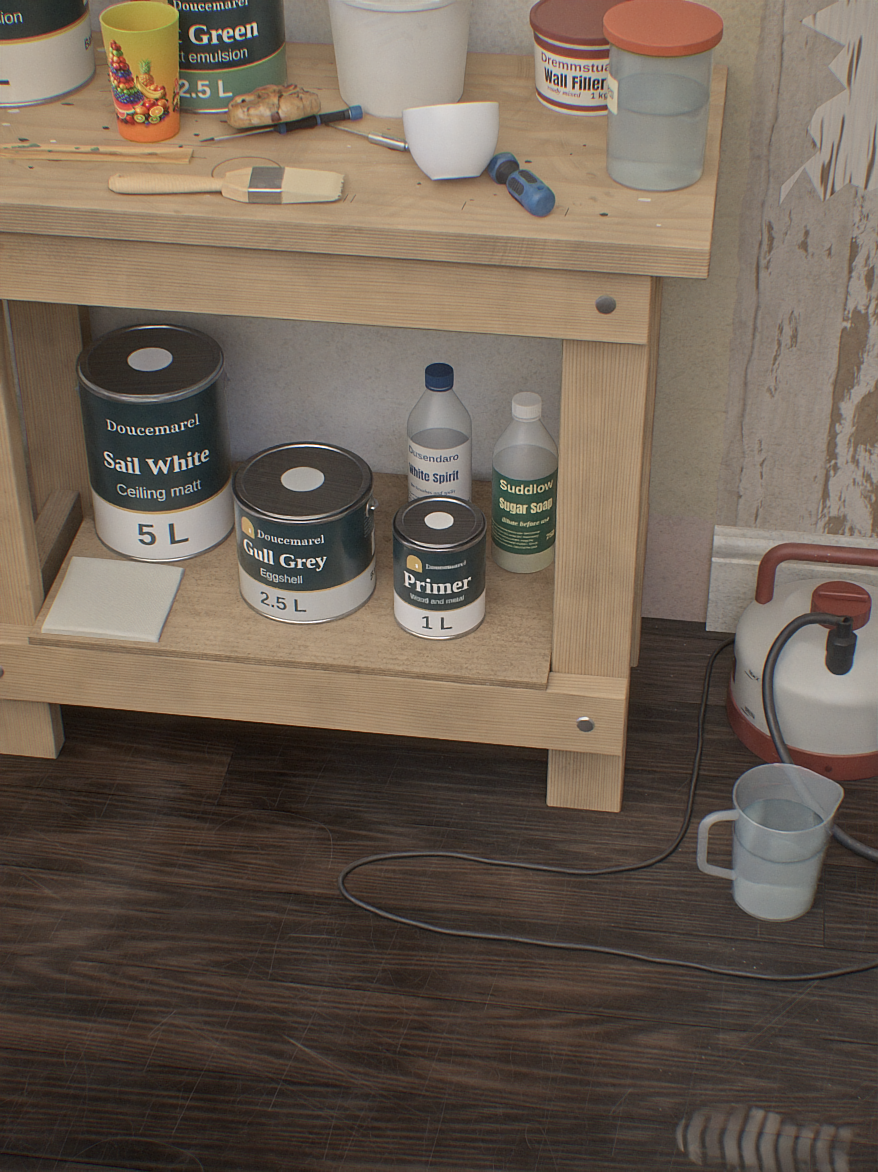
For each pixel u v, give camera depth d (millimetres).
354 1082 2316
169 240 2189
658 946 2471
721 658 2880
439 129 2152
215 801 2663
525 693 2501
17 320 2675
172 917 2508
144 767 2712
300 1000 2408
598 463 2344
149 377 2564
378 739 2753
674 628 2931
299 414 2833
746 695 2705
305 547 2504
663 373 2719
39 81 2352
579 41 2283
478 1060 2339
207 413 2581
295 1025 2379
